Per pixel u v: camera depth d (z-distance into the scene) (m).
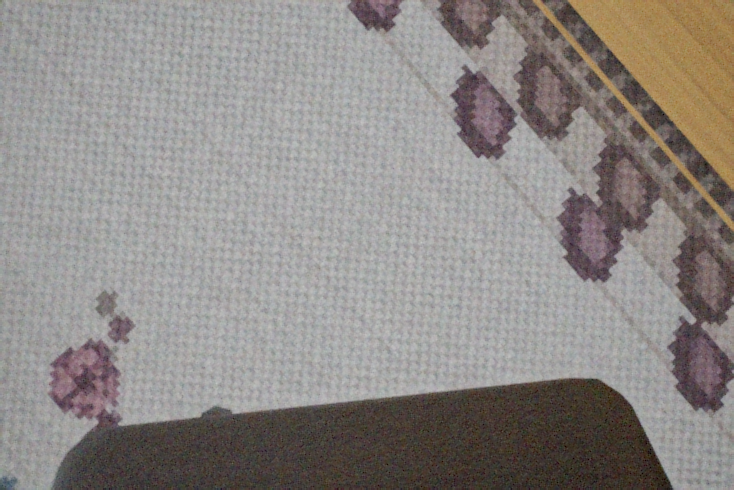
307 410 0.095
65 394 0.431
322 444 0.090
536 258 0.440
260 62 0.441
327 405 0.096
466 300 0.438
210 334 0.434
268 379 0.434
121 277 0.434
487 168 0.441
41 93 0.438
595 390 0.094
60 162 0.436
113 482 0.088
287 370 0.434
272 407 0.433
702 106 0.447
